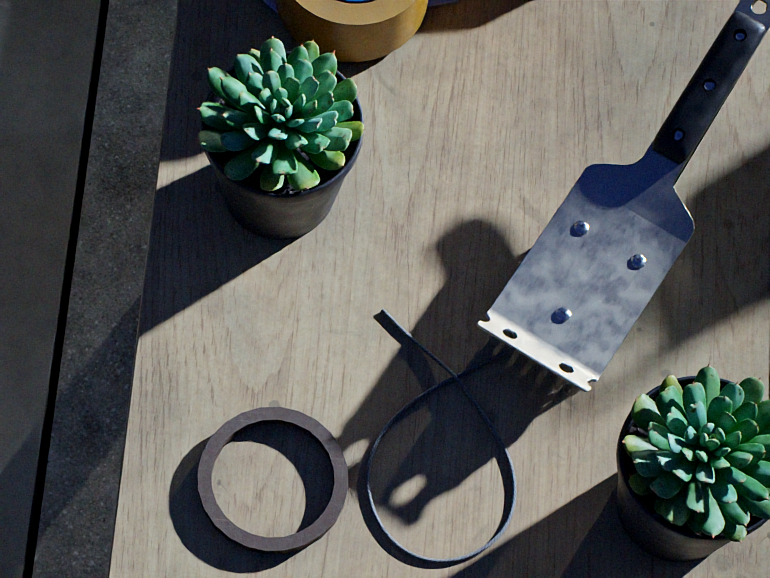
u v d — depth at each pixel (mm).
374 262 1432
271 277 1430
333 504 1369
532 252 1391
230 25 1492
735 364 1404
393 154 1458
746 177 1448
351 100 1362
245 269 1432
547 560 1363
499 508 1374
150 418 1398
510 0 1495
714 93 1388
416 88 1474
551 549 1365
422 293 1424
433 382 1403
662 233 1394
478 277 1427
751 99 1467
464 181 1450
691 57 1478
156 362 1411
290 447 1390
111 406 2261
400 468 1384
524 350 1358
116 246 2321
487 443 1389
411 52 1483
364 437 1392
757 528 1279
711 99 1388
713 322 1414
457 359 1408
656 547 1335
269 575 1362
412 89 1474
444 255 1433
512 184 1449
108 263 2314
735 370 1402
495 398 1399
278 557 1366
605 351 1368
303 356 1411
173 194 1451
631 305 1378
